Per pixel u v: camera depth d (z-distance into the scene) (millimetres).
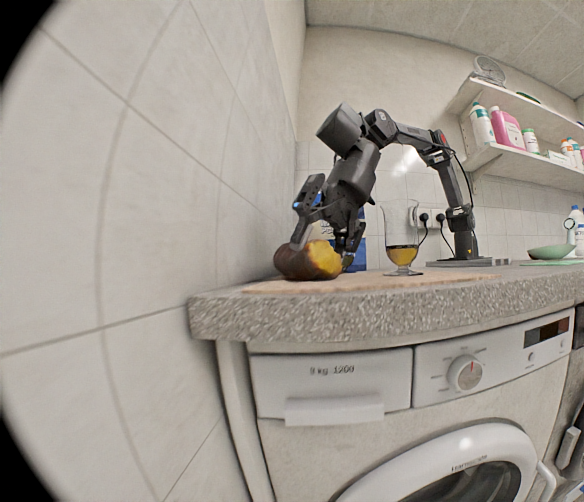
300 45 779
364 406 203
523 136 752
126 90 79
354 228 344
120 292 92
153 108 107
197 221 187
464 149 936
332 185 278
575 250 705
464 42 955
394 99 918
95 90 57
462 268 495
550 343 260
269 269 462
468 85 715
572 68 847
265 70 355
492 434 213
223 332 156
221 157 230
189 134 159
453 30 883
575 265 278
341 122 273
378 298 170
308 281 266
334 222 300
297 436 219
